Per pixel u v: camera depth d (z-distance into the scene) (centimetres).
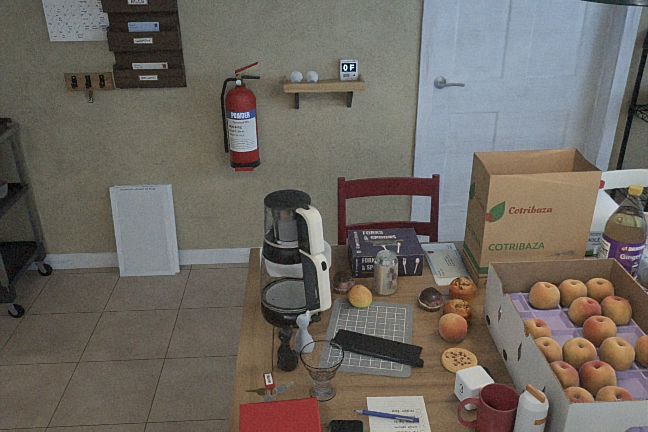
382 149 311.8
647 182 208.2
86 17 274.5
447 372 142.1
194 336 277.4
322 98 298.2
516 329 135.7
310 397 135.2
